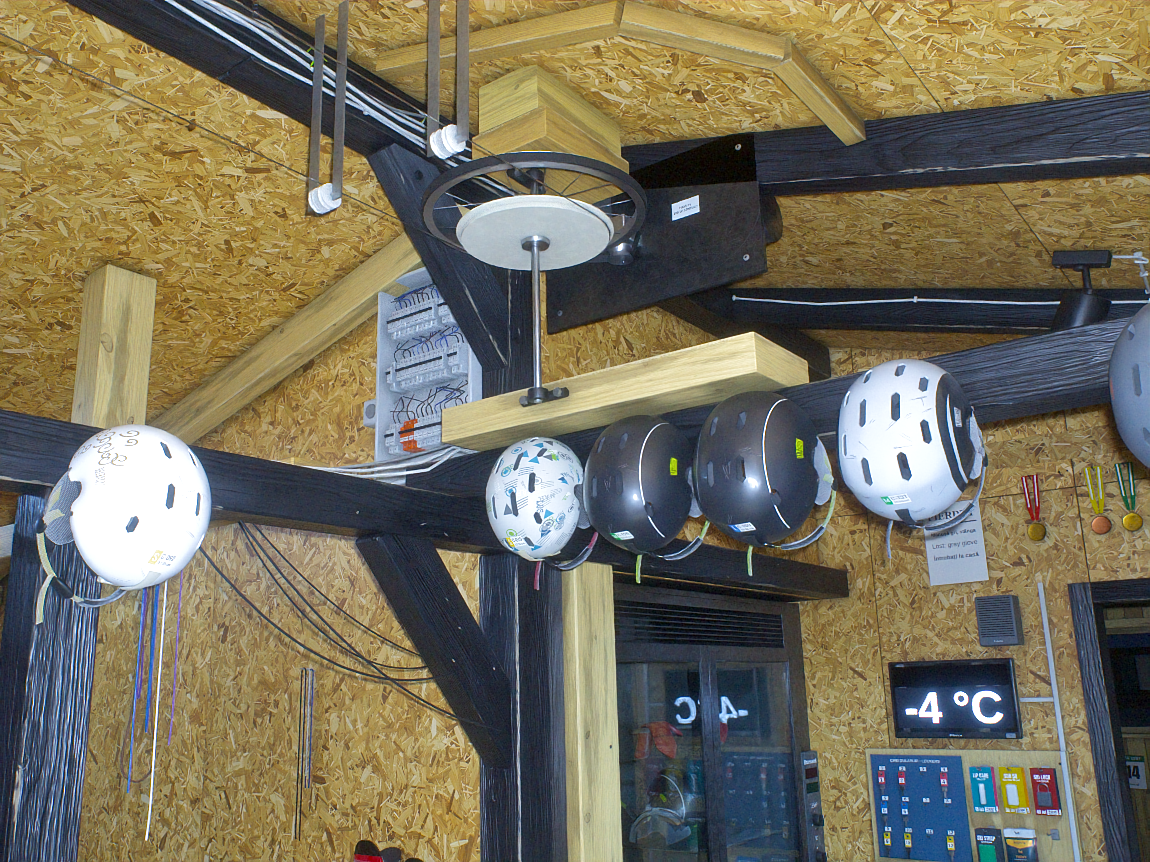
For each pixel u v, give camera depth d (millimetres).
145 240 2624
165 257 2705
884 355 4024
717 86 2008
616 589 2935
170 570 1500
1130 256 2473
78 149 2290
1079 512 3502
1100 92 1758
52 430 1544
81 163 2330
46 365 3028
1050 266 2694
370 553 2087
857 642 3879
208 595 3263
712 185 2231
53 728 1470
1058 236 2468
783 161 2131
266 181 2530
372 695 2726
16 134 2209
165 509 1458
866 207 2515
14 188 2352
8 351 2920
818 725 3912
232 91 2243
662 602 3121
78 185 2391
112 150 2317
